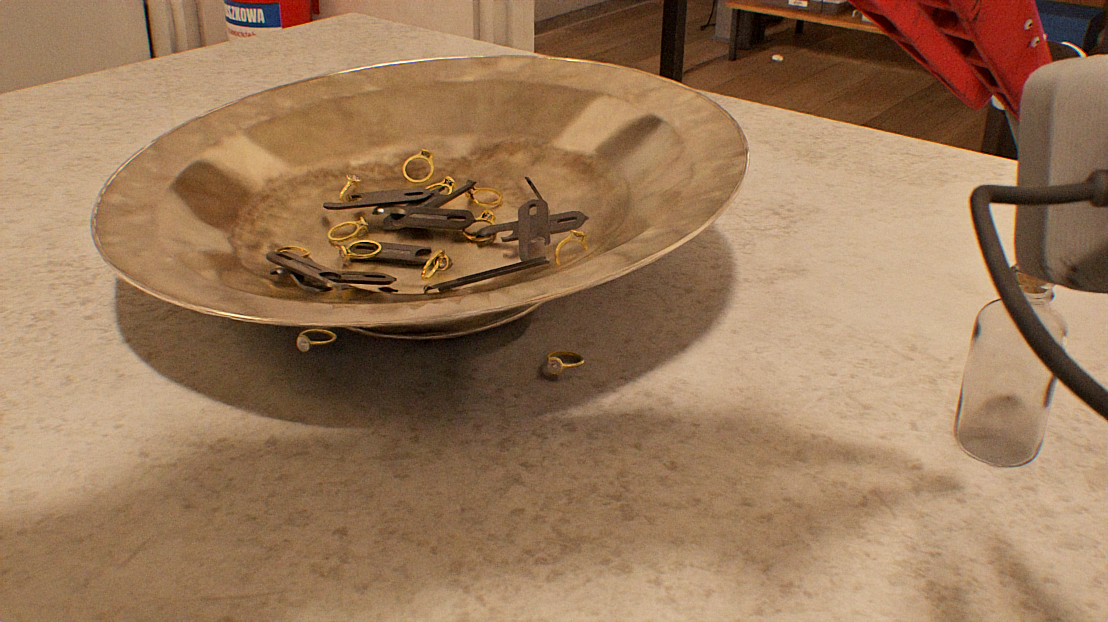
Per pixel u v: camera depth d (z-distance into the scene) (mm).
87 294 677
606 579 464
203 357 615
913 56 373
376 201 706
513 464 533
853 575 469
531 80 779
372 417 566
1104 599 459
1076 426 571
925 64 374
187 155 701
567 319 661
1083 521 503
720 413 575
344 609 446
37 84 2427
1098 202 191
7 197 806
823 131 967
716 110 693
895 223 795
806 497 515
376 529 489
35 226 763
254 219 683
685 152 662
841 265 733
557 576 465
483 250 663
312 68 1106
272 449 540
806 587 462
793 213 807
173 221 636
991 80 351
